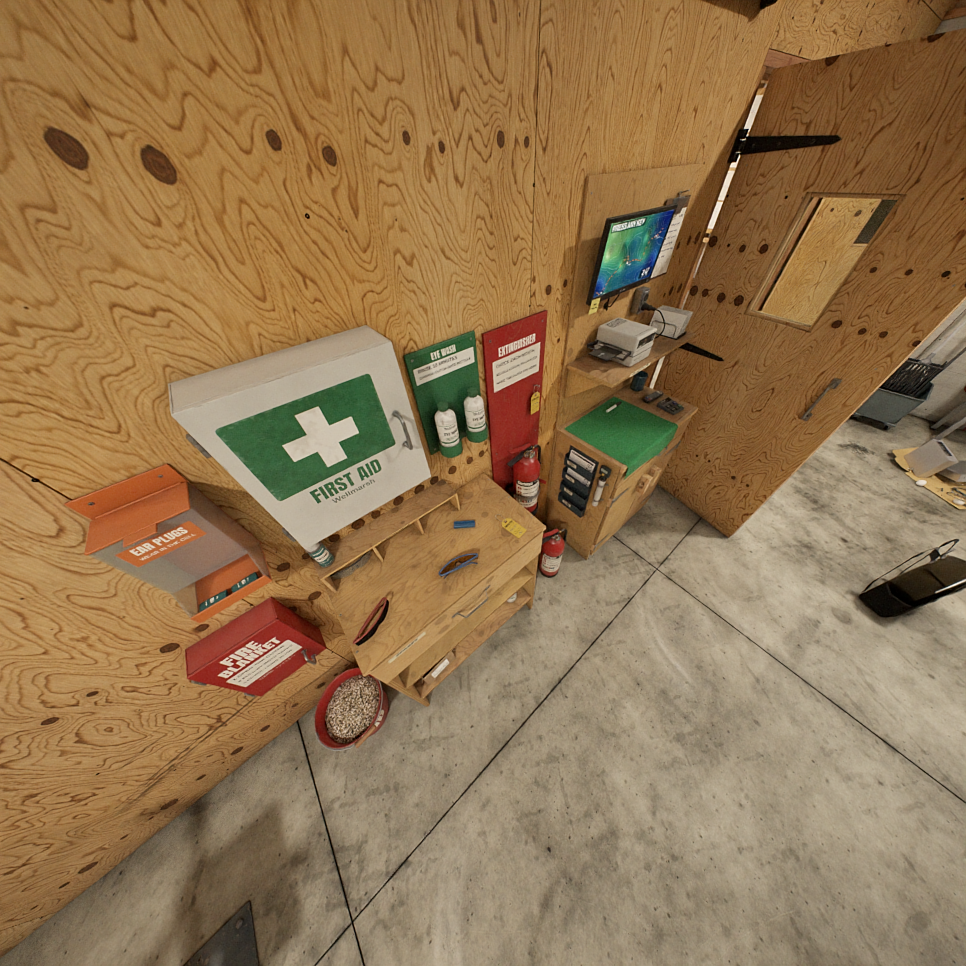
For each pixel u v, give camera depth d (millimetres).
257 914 1122
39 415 491
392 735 1459
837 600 1789
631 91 853
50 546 583
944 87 896
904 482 2373
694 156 1165
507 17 598
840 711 1442
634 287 1249
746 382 1636
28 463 510
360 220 620
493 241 828
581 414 1669
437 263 764
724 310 1595
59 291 442
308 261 602
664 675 1574
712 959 1017
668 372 2005
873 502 2257
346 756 1414
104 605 695
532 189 820
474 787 1324
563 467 1725
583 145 847
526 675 1603
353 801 1312
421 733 1459
